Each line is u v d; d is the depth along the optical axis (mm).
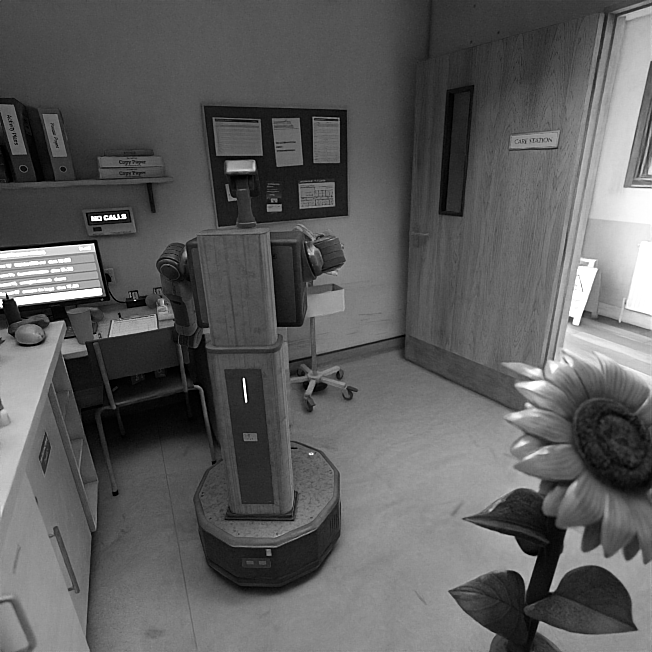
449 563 1616
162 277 1459
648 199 3560
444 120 2502
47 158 2088
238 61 2322
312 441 2353
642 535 670
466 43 2508
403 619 1423
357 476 2079
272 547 1430
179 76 2223
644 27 3366
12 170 2044
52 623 935
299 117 2550
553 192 2093
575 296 3871
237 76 2343
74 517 1467
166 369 2186
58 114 1834
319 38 2469
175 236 2464
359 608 1462
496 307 2511
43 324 1585
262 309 1245
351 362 3273
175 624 1429
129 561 1664
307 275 1382
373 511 1868
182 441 2386
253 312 1249
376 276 3179
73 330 1982
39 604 882
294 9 2363
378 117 2785
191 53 2214
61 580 1058
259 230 1206
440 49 2702
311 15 2411
